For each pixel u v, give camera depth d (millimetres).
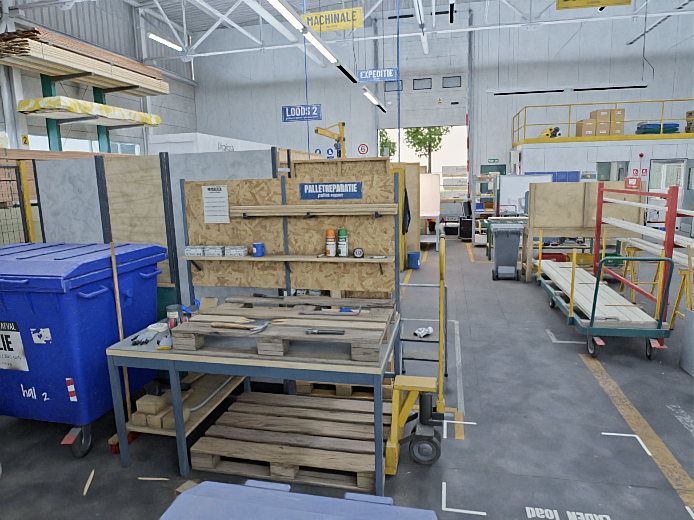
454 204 13194
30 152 5271
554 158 13592
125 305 3150
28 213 3882
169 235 3774
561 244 9146
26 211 3869
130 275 3221
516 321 5513
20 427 3357
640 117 15234
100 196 3853
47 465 2890
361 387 3898
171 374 2653
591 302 4771
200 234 3517
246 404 3355
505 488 2580
